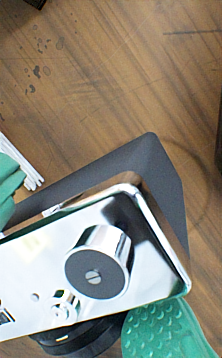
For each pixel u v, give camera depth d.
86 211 0.054
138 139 0.104
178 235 0.064
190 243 0.131
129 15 0.100
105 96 0.114
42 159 0.133
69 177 0.116
